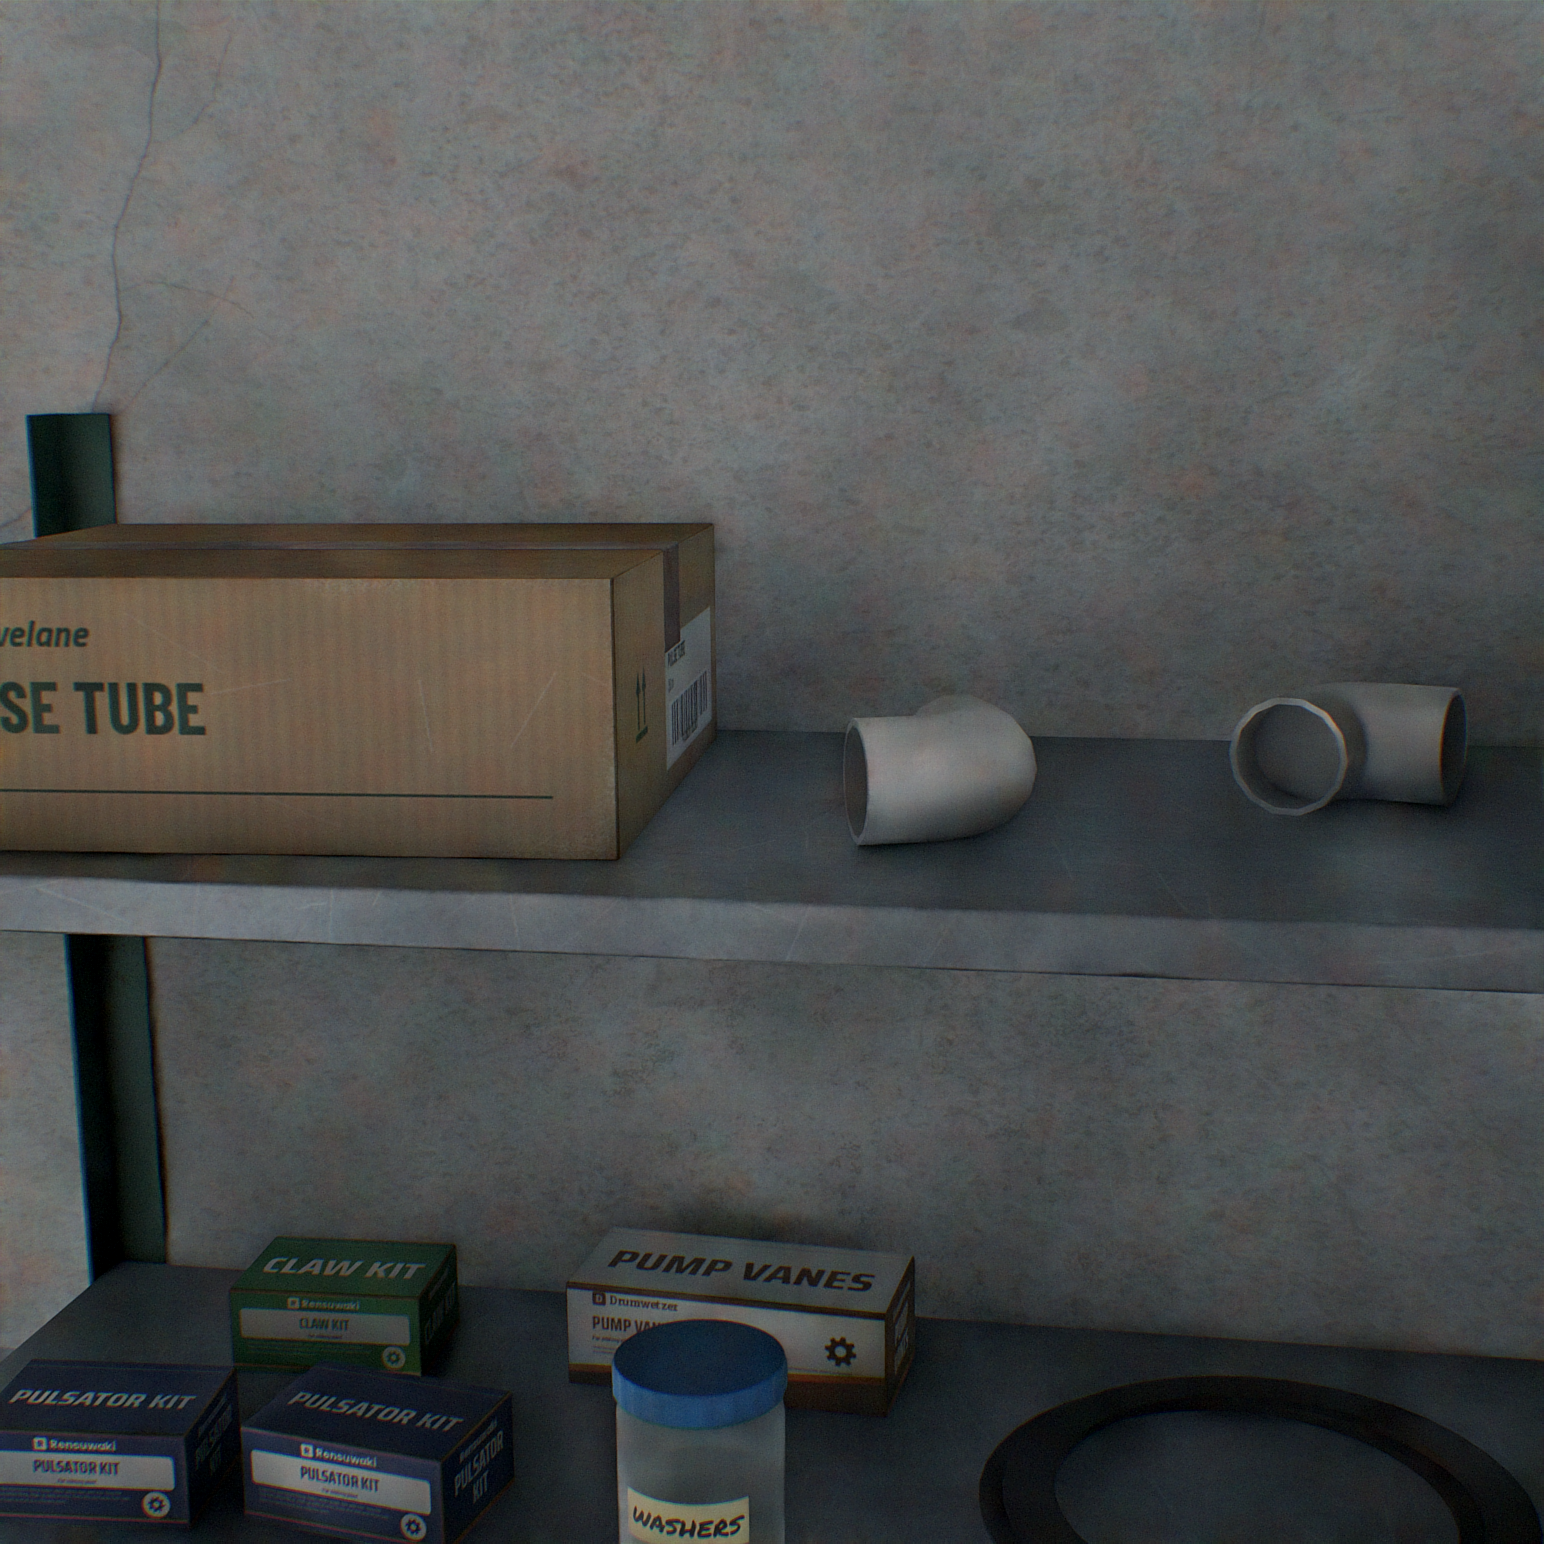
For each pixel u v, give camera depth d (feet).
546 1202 4.315
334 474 4.112
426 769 2.979
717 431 3.964
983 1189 4.144
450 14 3.910
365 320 4.045
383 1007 4.300
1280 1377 3.920
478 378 4.026
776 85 3.830
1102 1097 4.068
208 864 2.981
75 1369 3.635
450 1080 4.303
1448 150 3.651
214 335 4.103
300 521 4.142
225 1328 4.162
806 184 3.853
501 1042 4.268
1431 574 3.784
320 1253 4.100
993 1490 3.506
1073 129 3.753
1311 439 3.778
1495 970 2.596
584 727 2.943
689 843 3.082
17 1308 4.583
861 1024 4.127
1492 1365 3.959
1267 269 3.739
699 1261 3.967
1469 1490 3.483
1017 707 3.959
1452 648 3.801
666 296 3.935
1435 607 3.793
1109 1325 4.149
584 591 2.907
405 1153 4.351
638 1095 4.236
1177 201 3.744
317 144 3.999
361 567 3.066
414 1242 4.148
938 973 4.080
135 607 2.981
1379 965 2.620
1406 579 3.793
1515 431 3.715
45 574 3.008
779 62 3.822
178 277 4.095
